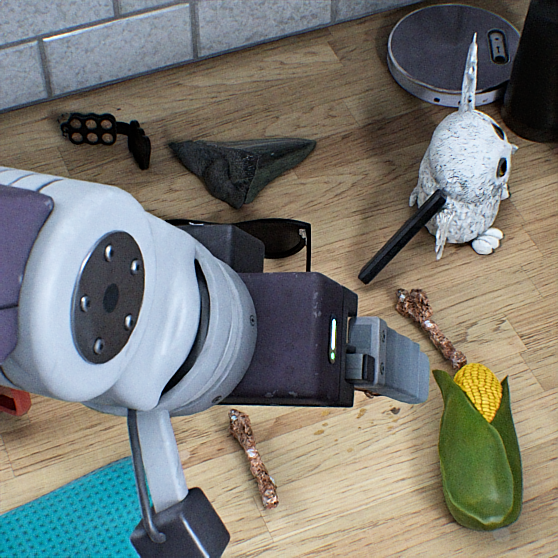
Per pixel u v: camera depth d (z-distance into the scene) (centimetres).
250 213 114.2
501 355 104.2
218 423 99.9
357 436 99.2
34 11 115.1
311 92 124.4
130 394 40.8
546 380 102.6
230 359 46.0
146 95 124.1
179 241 41.6
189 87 124.9
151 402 42.0
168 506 44.0
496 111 122.7
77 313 35.1
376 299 107.9
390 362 52.9
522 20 131.4
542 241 112.1
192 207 114.7
